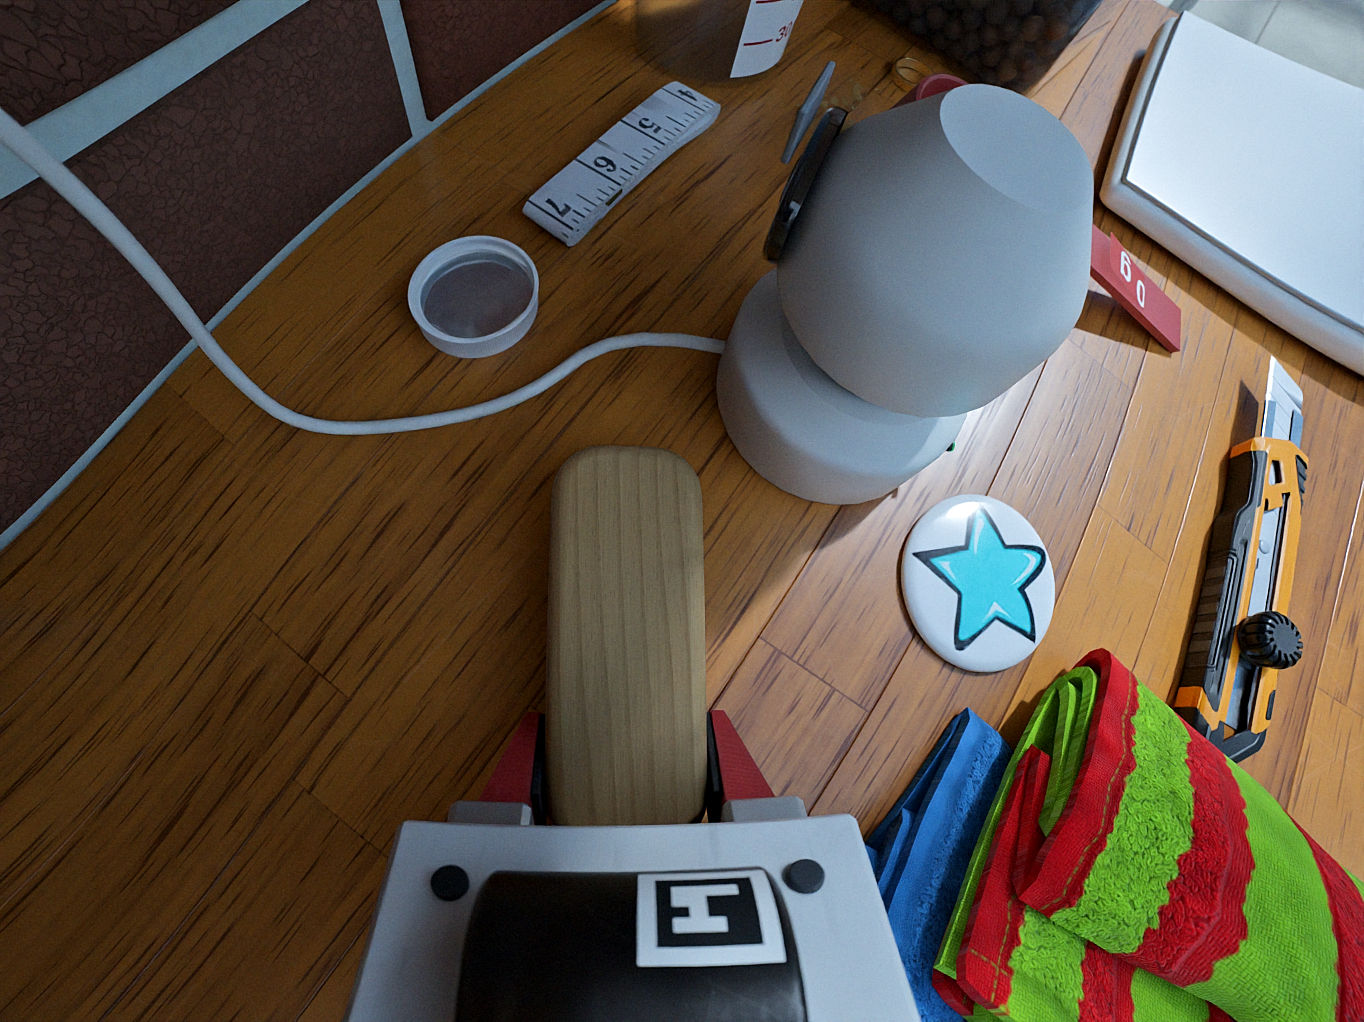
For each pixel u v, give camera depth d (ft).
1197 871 0.420
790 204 0.397
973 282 0.349
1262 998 0.393
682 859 0.328
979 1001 0.384
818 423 0.542
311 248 0.667
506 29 0.696
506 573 0.594
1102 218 0.839
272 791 0.510
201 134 0.468
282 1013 0.458
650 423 0.652
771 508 0.641
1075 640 0.641
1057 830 0.443
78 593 0.532
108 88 0.407
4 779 0.480
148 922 0.464
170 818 0.489
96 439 0.557
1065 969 0.409
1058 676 0.627
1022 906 0.434
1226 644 0.617
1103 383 0.745
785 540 0.634
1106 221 0.839
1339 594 0.706
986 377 0.400
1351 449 0.780
